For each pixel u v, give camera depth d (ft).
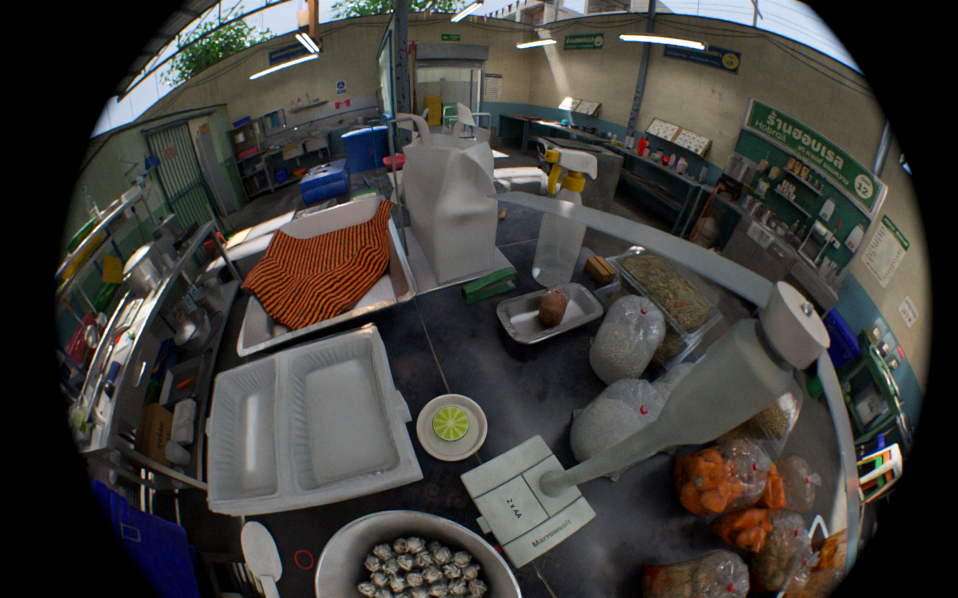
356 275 1.501
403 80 5.438
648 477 0.822
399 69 5.134
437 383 1.108
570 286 1.454
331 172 2.416
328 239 1.854
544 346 1.278
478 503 0.692
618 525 0.698
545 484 0.708
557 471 0.765
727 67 4.142
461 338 1.286
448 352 1.224
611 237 8.329
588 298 1.401
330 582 0.374
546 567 0.606
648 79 7.680
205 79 4.206
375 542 0.559
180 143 3.811
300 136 11.126
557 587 0.547
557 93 13.292
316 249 1.754
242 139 8.369
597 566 0.592
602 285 1.637
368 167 8.371
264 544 0.469
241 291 5.565
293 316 1.238
